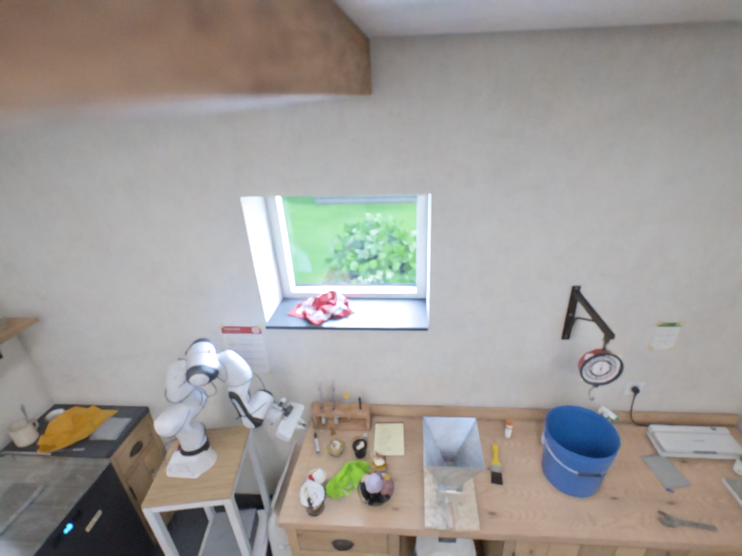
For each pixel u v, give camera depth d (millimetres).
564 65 1320
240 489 2513
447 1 826
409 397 2051
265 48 412
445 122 1427
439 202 1565
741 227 1526
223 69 323
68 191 1655
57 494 1739
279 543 1988
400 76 1369
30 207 1702
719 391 1893
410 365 1953
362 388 2046
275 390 2096
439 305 1783
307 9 570
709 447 1773
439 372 1961
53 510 1671
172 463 1803
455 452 1708
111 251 1774
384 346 1911
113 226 1716
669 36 1263
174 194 1628
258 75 394
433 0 813
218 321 1912
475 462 1529
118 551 1953
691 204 1499
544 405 2011
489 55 1322
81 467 1864
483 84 1363
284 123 1468
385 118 1436
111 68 205
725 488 1661
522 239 1611
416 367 1957
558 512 1591
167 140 1528
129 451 2080
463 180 1518
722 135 1383
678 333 1761
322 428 2024
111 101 205
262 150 1520
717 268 1609
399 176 1529
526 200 1537
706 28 1246
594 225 1563
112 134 1532
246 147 1519
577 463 1541
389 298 2074
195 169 1573
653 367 1856
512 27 1209
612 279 1664
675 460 1792
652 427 1881
